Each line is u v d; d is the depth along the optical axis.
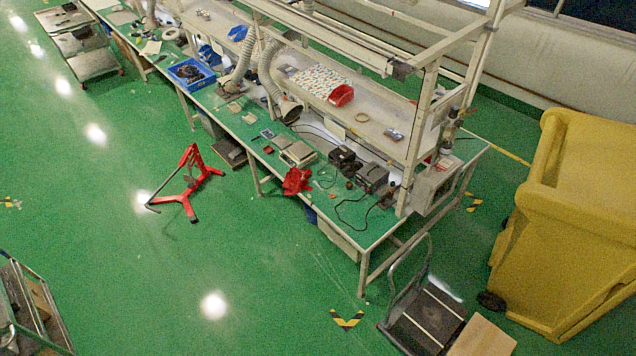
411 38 4.880
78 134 4.299
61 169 3.901
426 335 2.228
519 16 3.698
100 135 4.270
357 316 2.682
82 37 4.939
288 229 3.241
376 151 2.744
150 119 4.444
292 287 2.861
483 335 2.149
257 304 2.779
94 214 3.457
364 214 2.342
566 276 2.054
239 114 3.133
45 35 6.148
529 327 2.533
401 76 1.367
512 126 4.066
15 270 2.462
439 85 4.605
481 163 3.697
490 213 3.268
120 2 4.957
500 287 2.471
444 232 3.150
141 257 3.110
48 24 4.549
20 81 5.167
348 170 2.605
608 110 3.545
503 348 2.097
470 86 1.880
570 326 2.292
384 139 2.079
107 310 2.802
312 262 3.004
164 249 3.154
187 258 3.083
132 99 4.756
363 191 2.476
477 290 2.782
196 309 2.774
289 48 2.859
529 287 2.311
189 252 3.122
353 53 1.517
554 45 3.608
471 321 2.207
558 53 3.617
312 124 2.999
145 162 3.921
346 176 2.562
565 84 3.714
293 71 2.621
